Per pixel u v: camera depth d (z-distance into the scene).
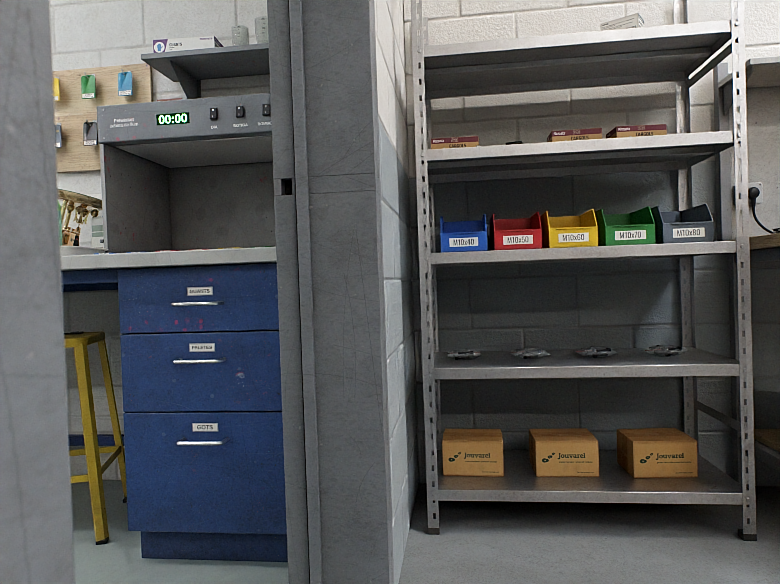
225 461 1.558
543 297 2.113
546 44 1.672
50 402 0.229
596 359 1.806
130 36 2.293
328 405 1.202
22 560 0.212
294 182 1.201
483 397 2.148
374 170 1.180
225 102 1.726
